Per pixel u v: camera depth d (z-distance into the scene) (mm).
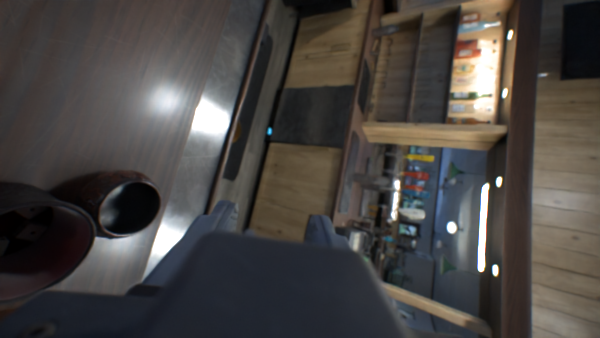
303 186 1997
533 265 1665
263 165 2338
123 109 310
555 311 1569
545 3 2070
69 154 269
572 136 1756
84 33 270
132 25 310
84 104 275
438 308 1751
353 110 1947
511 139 1691
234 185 2040
